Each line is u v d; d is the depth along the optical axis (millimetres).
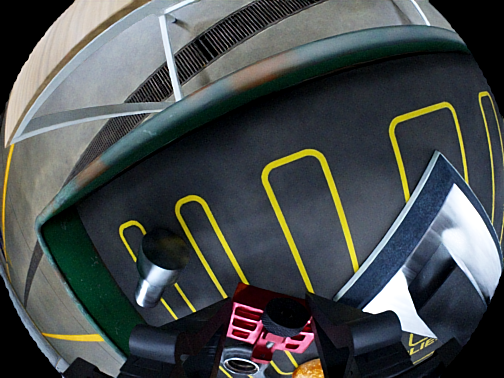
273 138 128
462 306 68
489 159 98
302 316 118
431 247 106
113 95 1006
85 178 93
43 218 113
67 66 149
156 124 80
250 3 781
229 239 150
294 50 65
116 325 165
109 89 999
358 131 118
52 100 1082
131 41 903
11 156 1388
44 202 1366
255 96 112
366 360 58
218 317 117
